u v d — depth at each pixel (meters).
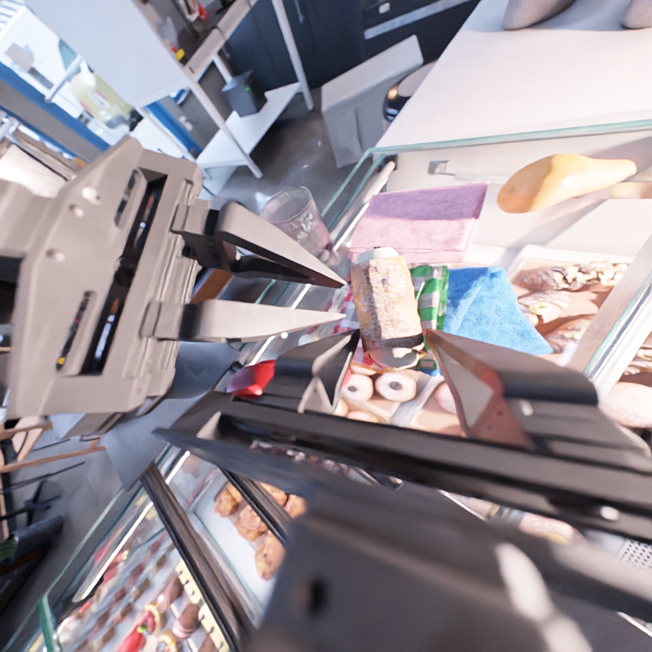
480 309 0.214
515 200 0.219
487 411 0.063
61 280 0.059
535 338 0.196
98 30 1.227
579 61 0.289
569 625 0.136
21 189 0.053
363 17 1.377
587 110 0.266
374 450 0.052
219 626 0.221
